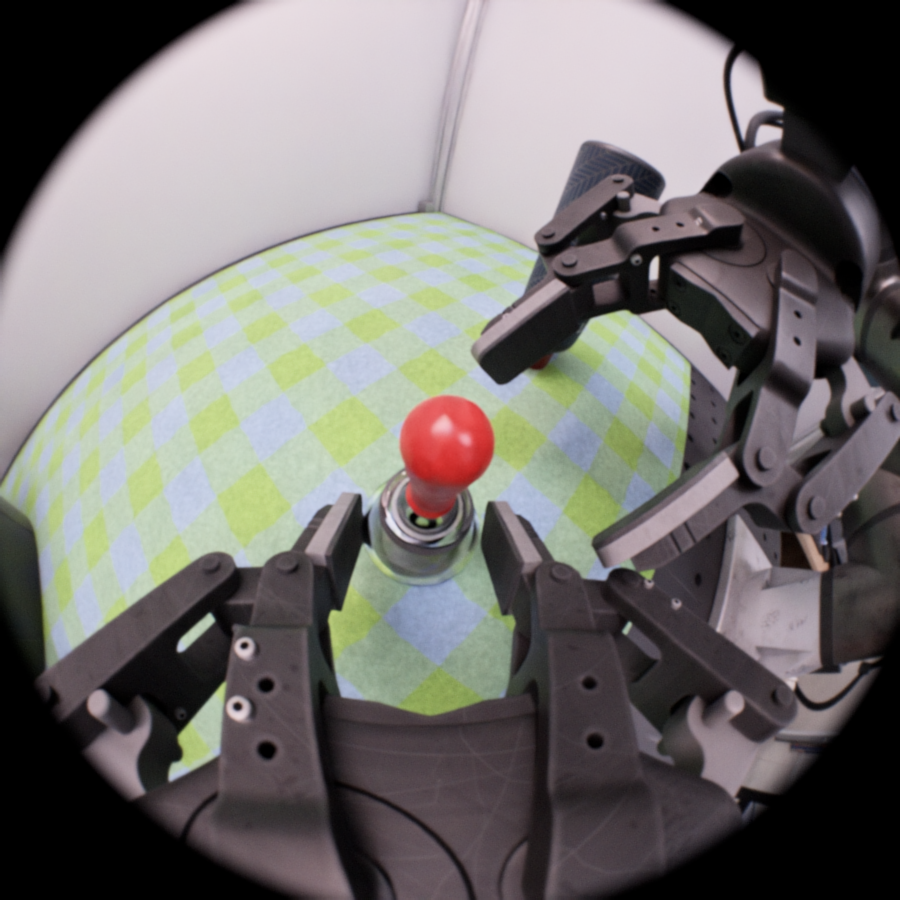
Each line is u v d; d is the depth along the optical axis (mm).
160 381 147
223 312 199
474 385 196
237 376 165
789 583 86
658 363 288
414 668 99
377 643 103
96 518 77
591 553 145
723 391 311
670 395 255
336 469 146
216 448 133
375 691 89
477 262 323
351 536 75
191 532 105
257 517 121
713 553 159
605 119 163
